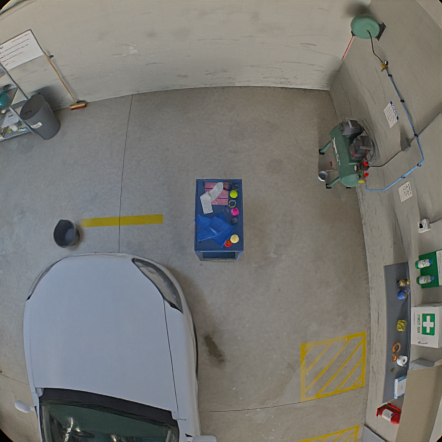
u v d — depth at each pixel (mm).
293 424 2668
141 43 2815
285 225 3317
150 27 2577
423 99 1795
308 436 2606
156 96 3778
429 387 485
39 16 1871
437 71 1480
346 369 2861
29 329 2074
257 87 3845
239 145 3576
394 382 2029
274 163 3520
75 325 2095
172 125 3643
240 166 3499
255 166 3503
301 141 3617
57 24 2116
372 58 2453
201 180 2567
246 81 3745
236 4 2347
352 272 3181
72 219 3286
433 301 1852
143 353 2057
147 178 3439
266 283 3142
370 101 2755
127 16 2333
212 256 2971
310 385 2817
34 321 2102
